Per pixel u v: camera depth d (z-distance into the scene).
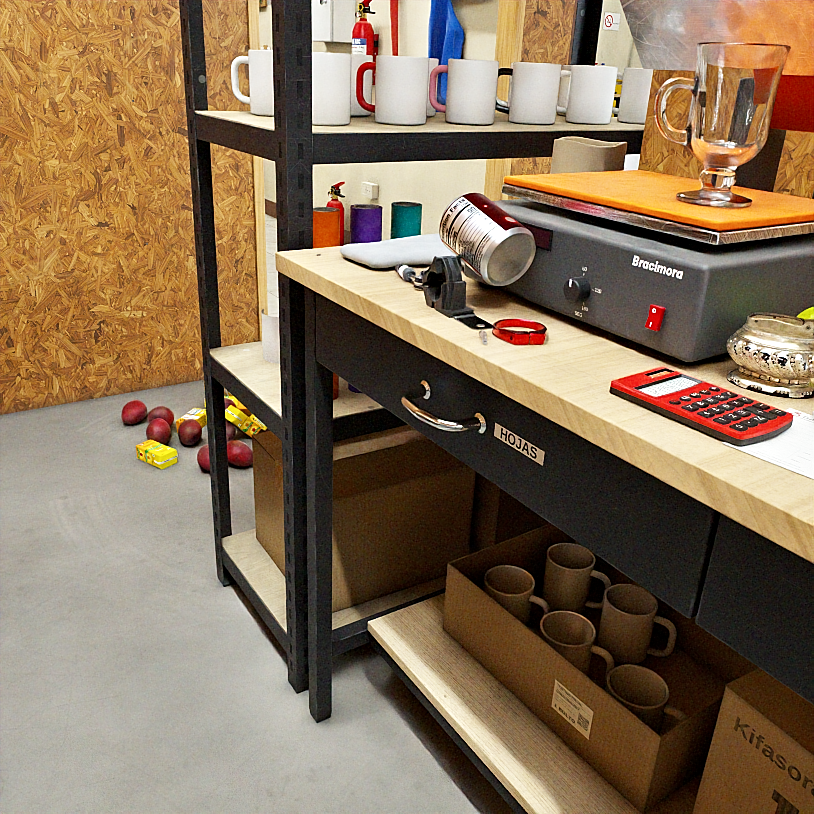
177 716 1.339
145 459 2.153
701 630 1.230
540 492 0.715
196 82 1.309
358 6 3.867
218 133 1.221
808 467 0.526
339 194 4.446
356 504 1.382
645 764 0.968
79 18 2.136
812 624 0.507
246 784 1.220
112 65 2.220
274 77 1.016
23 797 1.182
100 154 2.286
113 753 1.263
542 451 0.701
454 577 1.240
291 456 1.208
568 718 1.073
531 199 0.853
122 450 2.216
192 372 2.688
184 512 1.932
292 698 1.387
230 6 2.334
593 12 1.684
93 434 2.300
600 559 1.385
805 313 0.696
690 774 1.032
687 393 0.613
